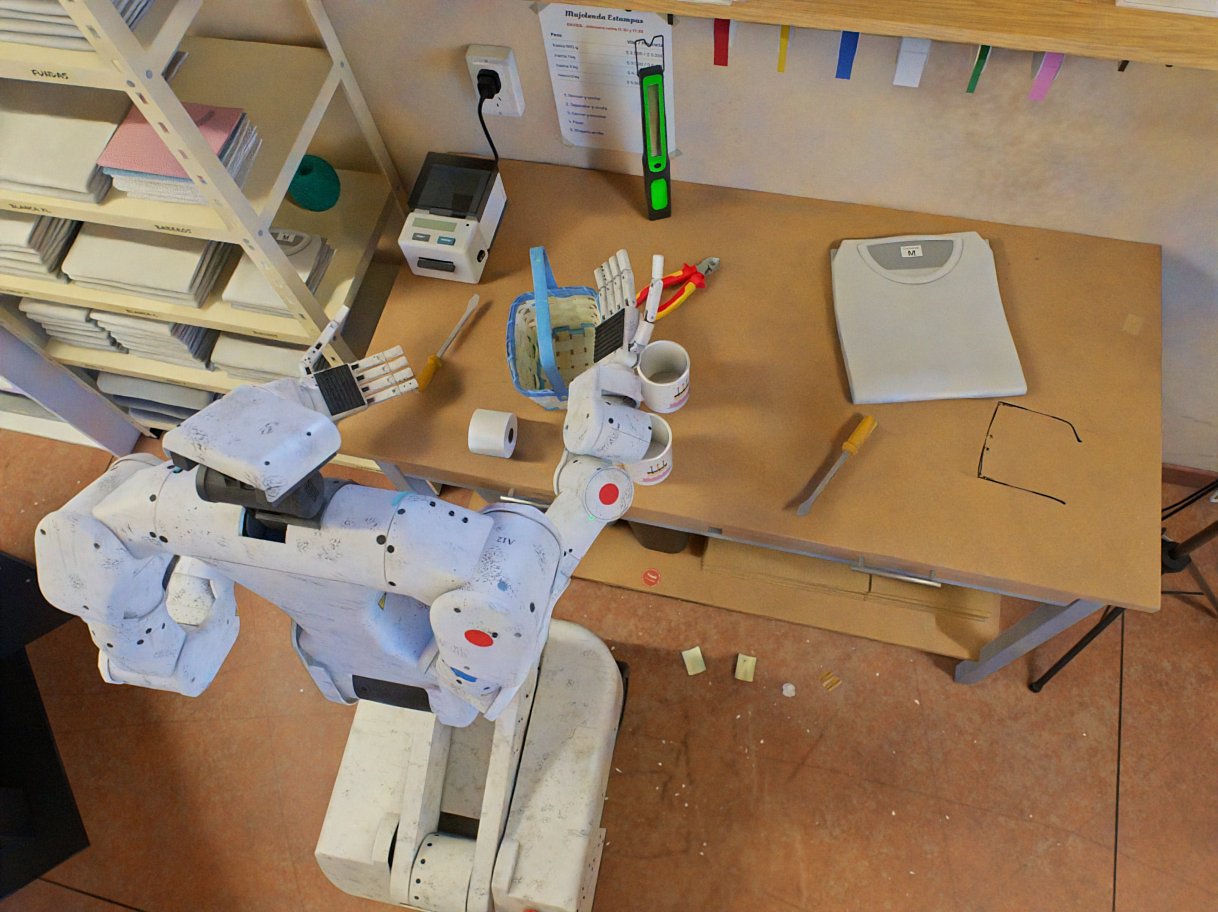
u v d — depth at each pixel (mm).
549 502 1553
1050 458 1339
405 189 1845
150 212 1382
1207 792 1895
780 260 1526
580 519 1152
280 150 1409
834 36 1265
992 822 1912
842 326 1439
